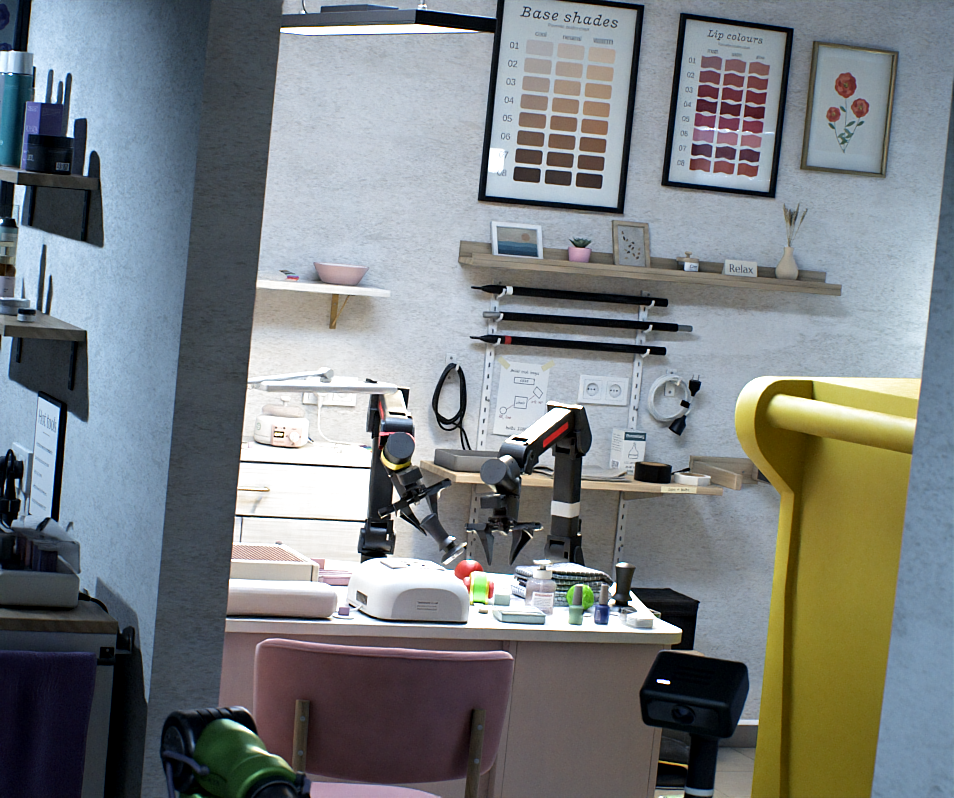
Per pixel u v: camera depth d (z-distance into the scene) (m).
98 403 4.907
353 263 7.577
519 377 7.791
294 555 5.503
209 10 4.384
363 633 5.338
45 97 5.482
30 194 5.526
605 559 7.958
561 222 7.786
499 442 7.795
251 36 4.408
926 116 8.172
